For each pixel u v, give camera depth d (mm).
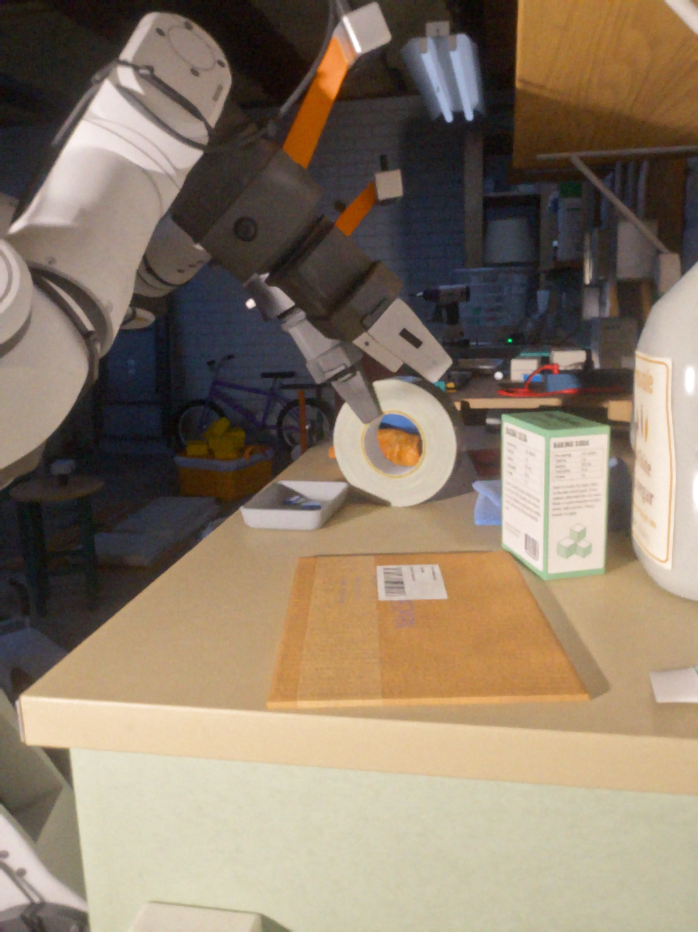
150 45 497
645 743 423
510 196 4174
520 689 467
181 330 5800
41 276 407
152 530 3761
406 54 2707
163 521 3901
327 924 491
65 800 759
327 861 482
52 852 703
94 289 419
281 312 826
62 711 484
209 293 5672
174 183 497
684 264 1281
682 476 572
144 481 5015
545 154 1108
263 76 5030
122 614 606
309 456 1145
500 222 4250
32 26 3712
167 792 492
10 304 352
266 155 548
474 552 706
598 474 636
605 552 707
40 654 2485
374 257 5452
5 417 391
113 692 488
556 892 459
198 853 497
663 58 637
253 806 483
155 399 5783
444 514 838
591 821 446
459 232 5323
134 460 5649
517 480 682
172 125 483
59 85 4802
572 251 2383
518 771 439
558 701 461
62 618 2939
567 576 648
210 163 535
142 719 475
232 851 492
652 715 443
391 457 1037
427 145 5247
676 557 586
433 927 478
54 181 459
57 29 3761
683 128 948
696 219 1221
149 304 1009
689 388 579
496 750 439
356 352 824
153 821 498
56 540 3853
